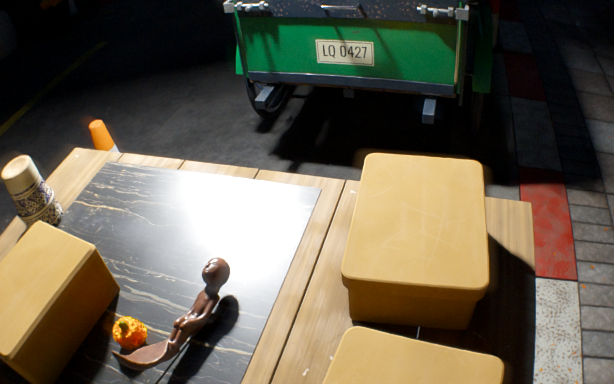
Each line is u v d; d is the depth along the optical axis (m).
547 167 1.802
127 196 0.709
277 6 1.465
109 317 0.530
